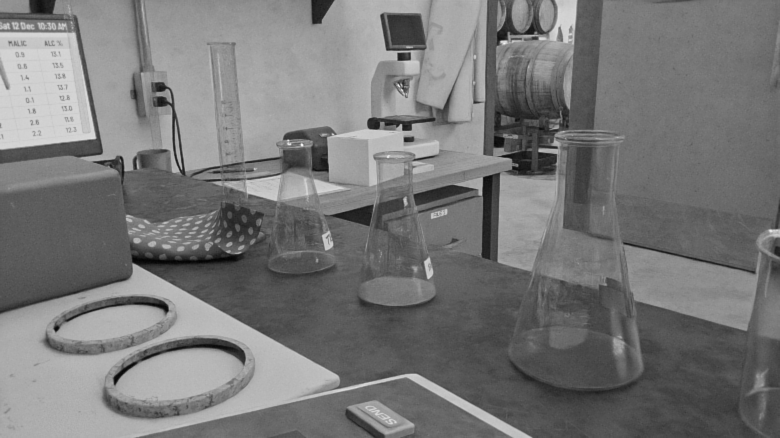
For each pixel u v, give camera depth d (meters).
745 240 3.015
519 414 0.339
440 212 1.800
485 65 2.746
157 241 0.596
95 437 0.307
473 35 2.407
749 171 2.943
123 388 0.351
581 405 0.347
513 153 5.974
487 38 2.710
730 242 3.068
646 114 3.251
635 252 3.356
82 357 0.387
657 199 3.297
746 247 3.018
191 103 1.823
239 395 0.341
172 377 0.361
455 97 2.431
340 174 1.627
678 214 3.229
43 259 0.466
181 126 1.815
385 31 1.858
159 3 1.707
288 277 0.548
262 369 0.368
